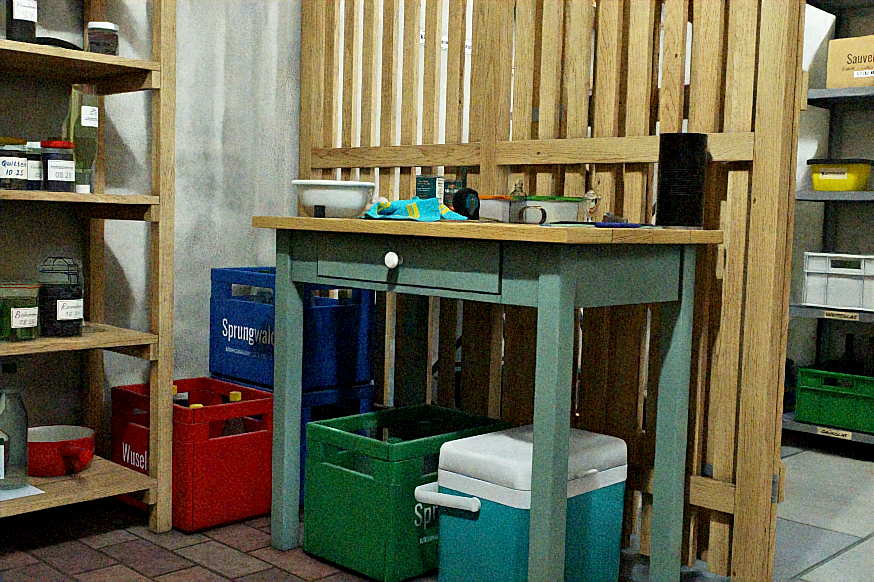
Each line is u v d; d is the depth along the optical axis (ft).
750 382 6.857
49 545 7.744
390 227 6.590
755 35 6.842
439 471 6.753
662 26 13.779
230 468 8.294
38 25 8.418
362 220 6.783
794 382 12.923
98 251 8.770
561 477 5.953
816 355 12.931
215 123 9.733
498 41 8.322
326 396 8.972
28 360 8.573
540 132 8.163
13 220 8.376
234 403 8.284
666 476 6.962
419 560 7.218
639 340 8.007
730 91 7.242
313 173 10.145
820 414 11.649
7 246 8.353
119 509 8.720
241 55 9.891
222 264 9.924
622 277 6.327
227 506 8.302
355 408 9.550
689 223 6.749
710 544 7.215
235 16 9.818
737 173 6.969
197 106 9.574
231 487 8.316
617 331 8.202
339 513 7.364
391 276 6.819
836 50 11.704
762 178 6.745
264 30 9.857
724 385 7.094
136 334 7.958
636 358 7.645
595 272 6.106
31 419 8.626
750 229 6.818
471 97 8.675
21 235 8.432
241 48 9.891
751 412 6.860
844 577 7.568
